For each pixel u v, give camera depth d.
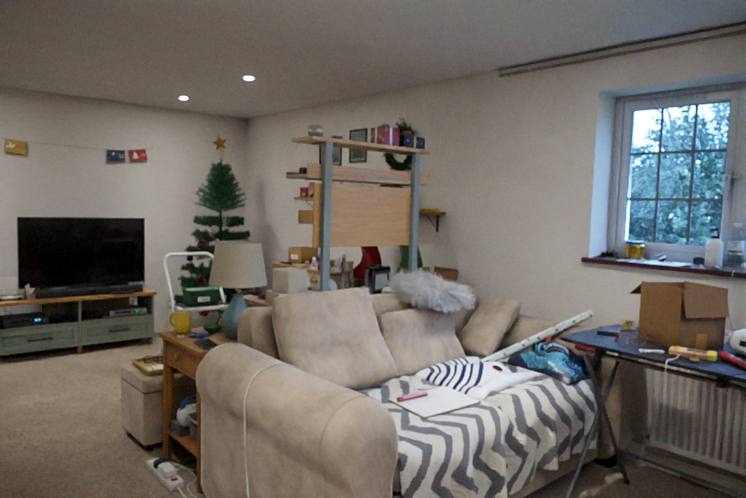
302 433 1.690
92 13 2.615
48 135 4.652
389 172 3.015
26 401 3.439
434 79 3.768
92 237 4.733
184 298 4.249
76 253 4.662
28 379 3.853
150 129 5.187
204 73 3.791
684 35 2.636
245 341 2.379
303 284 2.816
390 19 2.585
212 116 5.567
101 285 5.014
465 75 3.627
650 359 2.029
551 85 3.186
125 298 5.158
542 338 2.865
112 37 2.999
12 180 4.510
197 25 2.756
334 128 4.698
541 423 2.328
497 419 2.166
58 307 4.801
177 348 2.568
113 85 4.277
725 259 2.723
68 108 4.733
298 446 1.711
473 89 3.601
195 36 2.942
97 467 2.626
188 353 2.477
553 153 3.189
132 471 2.599
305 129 5.013
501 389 2.451
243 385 1.993
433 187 3.883
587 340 2.265
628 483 2.610
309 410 1.714
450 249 3.784
